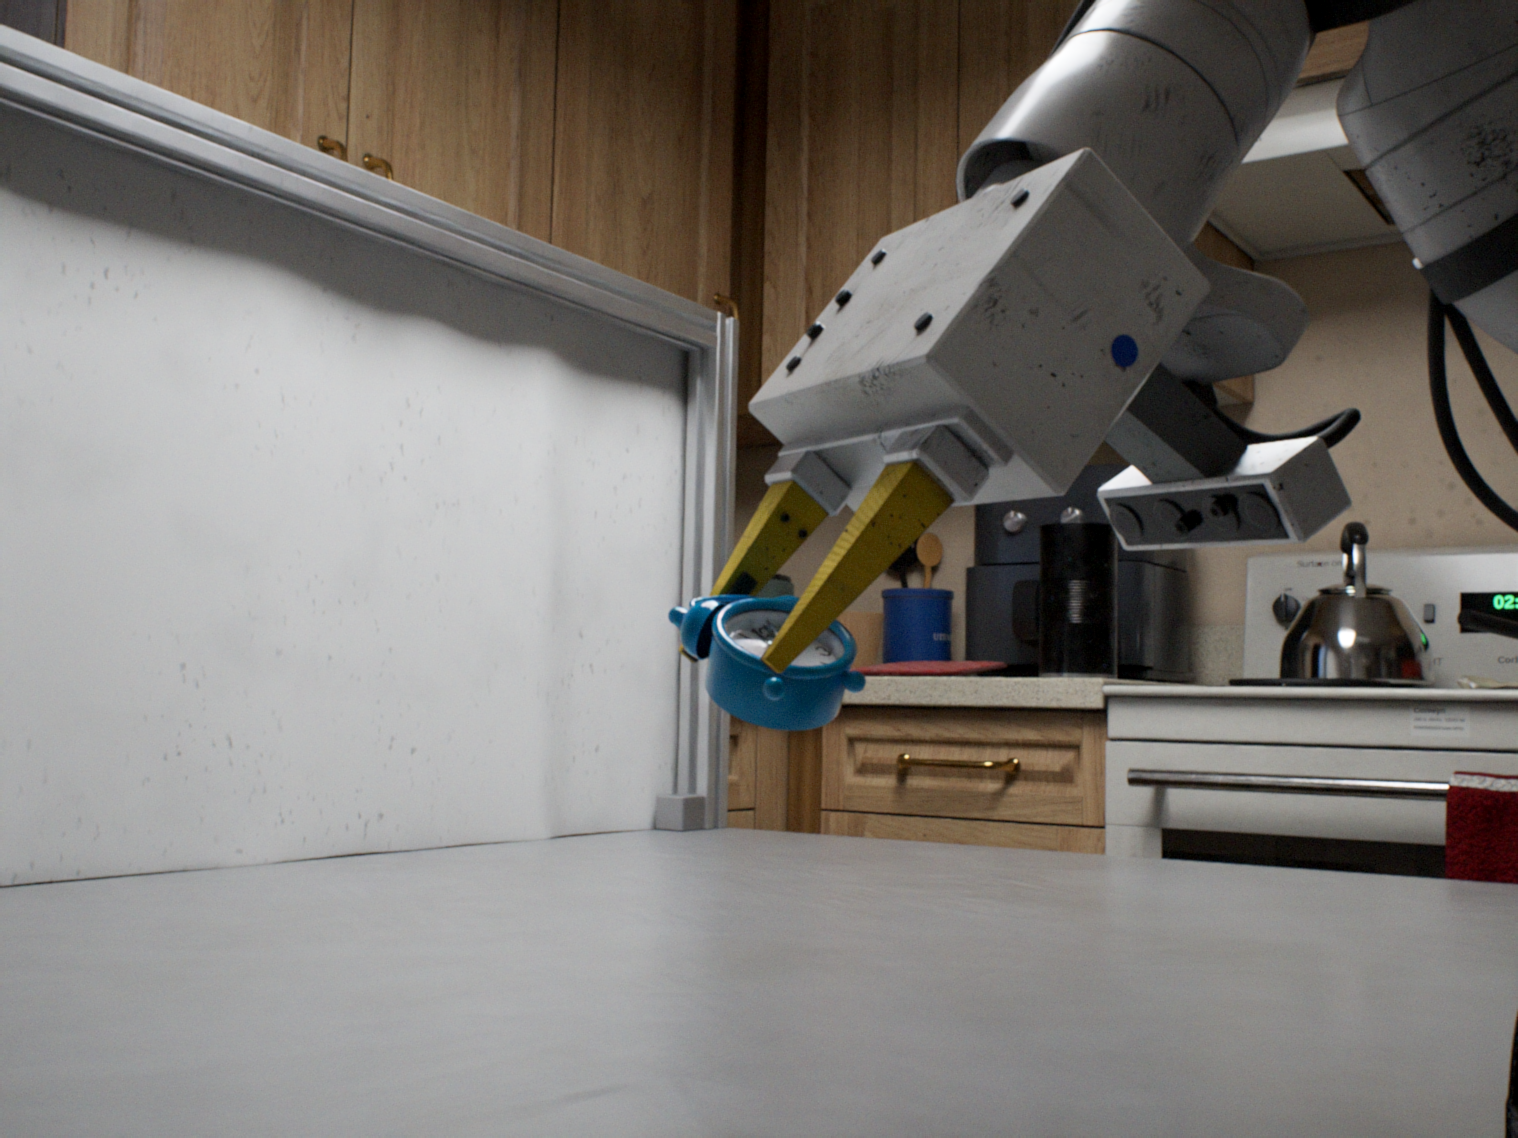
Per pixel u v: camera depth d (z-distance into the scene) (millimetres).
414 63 2039
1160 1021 660
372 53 1974
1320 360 2430
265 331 1224
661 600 1659
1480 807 1589
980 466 421
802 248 2597
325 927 879
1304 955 854
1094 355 426
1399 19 503
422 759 1357
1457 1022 672
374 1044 583
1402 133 519
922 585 2789
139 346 1134
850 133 2560
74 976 710
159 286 1149
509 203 2187
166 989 683
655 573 1652
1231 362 496
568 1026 623
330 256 1289
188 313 1168
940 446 416
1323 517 478
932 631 2618
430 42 2061
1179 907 1057
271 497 1224
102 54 1658
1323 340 2430
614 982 725
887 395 438
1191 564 2518
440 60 2075
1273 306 471
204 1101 496
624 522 1618
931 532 2788
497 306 1461
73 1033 591
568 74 2290
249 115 1815
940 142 2462
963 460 419
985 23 2434
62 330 1084
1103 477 2239
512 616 1461
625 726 1609
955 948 852
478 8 2138
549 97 2253
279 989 689
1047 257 420
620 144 2389
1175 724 1862
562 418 1534
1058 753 1976
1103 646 1983
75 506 1089
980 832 2020
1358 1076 566
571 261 1475
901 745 2104
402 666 1345
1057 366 421
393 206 1295
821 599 417
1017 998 706
